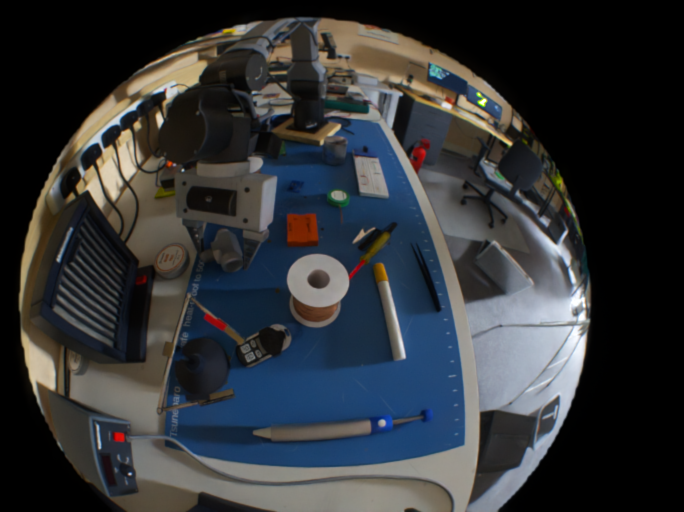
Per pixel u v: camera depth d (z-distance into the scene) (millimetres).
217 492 205
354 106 592
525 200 2042
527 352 1163
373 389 264
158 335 288
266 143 266
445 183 1884
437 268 340
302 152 470
